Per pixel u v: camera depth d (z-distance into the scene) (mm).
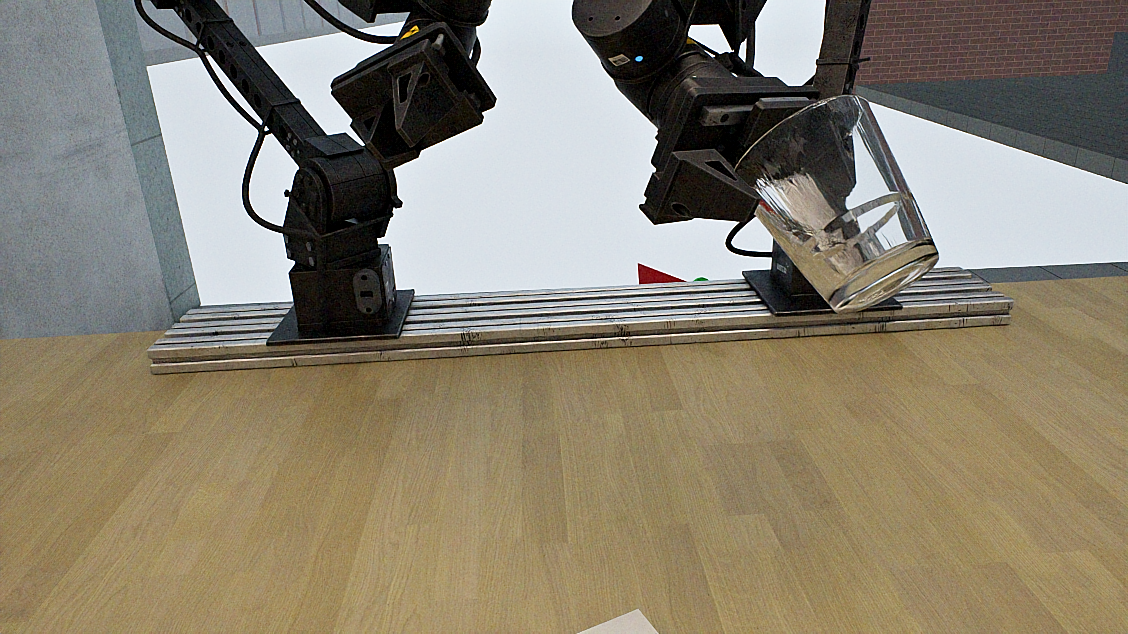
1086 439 648
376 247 854
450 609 498
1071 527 546
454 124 572
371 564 541
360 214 808
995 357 795
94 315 2532
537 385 780
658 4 455
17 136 2206
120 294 2688
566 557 539
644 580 515
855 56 807
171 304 3041
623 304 891
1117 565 509
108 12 2697
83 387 819
